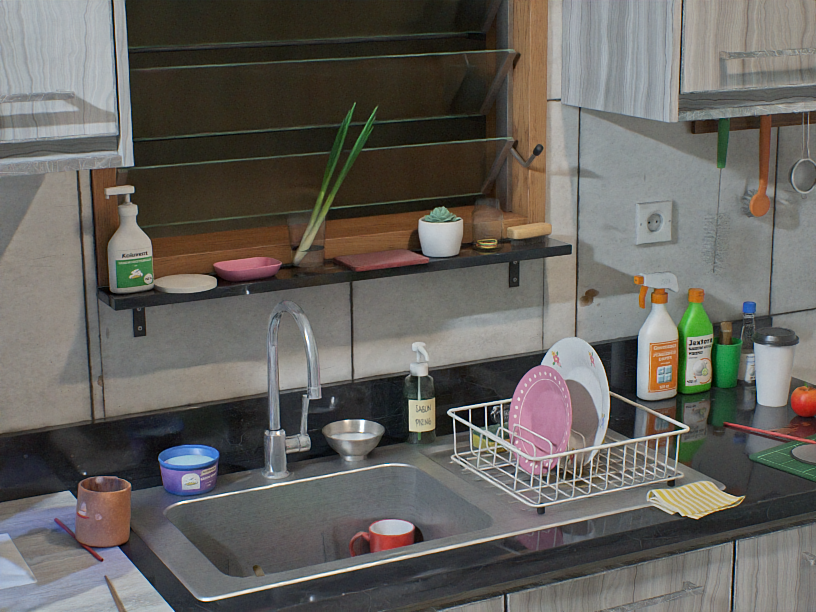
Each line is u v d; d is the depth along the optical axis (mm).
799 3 2764
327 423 2875
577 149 3031
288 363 2836
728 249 3260
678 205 3175
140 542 2442
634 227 3135
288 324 2819
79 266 2614
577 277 3097
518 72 2971
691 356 3160
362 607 2264
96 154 2250
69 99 2193
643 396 3136
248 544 2673
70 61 2183
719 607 2623
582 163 3044
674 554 2553
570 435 2730
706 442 2884
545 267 3054
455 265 2840
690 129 3148
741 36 2720
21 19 2139
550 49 2955
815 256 3377
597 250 3104
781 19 2753
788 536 2663
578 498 2565
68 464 2656
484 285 2997
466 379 2997
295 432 2847
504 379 3038
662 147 3125
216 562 2650
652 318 3110
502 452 2848
